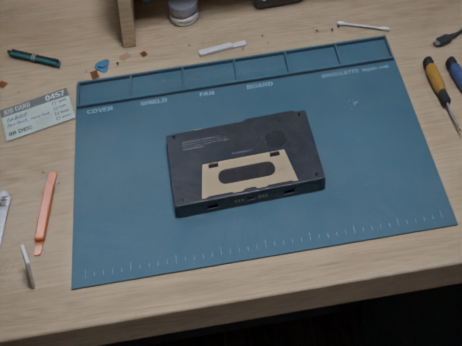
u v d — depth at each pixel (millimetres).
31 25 1222
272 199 961
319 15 1195
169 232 938
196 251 918
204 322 884
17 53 1167
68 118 1078
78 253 926
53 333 863
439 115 1042
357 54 1128
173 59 1148
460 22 1165
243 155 989
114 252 924
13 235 952
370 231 922
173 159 992
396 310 1431
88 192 987
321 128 1036
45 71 1148
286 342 1811
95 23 1215
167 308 872
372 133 1024
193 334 1750
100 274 905
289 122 1023
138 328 875
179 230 939
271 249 913
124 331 875
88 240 938
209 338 1830
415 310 1307
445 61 1111
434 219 927
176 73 1124
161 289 889
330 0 1218
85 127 1064
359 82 1089
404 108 1051
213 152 996
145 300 881
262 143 1001
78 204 975
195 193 953
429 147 1006
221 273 898
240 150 995
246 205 958
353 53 1130
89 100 1098
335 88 1084
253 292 879
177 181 967
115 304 880
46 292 896
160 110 1077
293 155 984
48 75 1142
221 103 1078
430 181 966
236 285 886
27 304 886
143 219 954
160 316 870
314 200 957
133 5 1218
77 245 934
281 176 963
